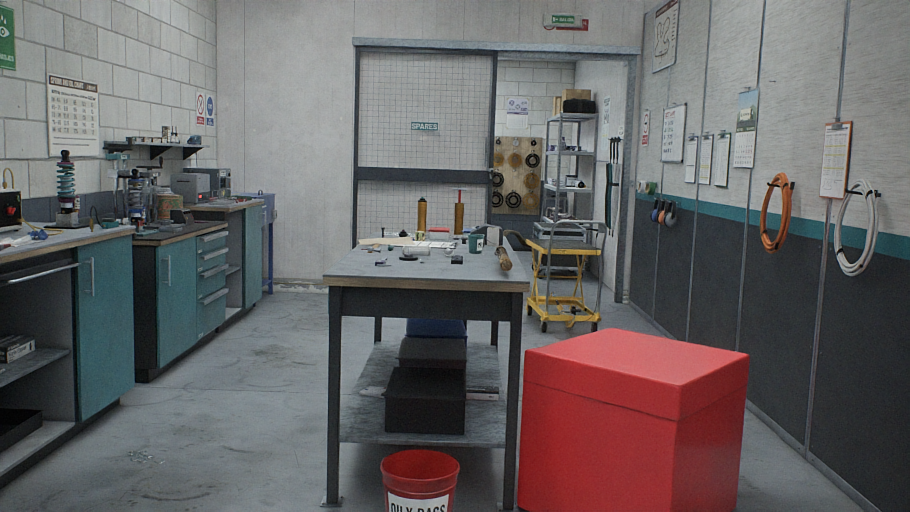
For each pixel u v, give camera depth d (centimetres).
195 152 620.8
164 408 387.3
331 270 284.1
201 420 371.9
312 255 719.1
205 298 496.0
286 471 315.7
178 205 510.7
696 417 255.9
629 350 284.7
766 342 396.0
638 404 252.8
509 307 281.4
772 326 389.2
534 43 685.9
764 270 401.8
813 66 353.3
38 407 335.4
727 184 462.1
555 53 694.1
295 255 719.4
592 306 700.9
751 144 423.3
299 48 696.4
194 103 644.7
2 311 330.4
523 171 1131.7
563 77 1116.9
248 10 692.8
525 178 1127.4
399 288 281.0
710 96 499.7
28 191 402.4
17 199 337.0
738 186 443.6
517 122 1125.1
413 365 344.7
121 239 371.0
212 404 395.8
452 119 702.6
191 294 471.2
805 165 358.0
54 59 422.8
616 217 770.4
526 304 699.9
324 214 714.3
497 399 335.3
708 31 507.6
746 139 431.0
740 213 439.0
